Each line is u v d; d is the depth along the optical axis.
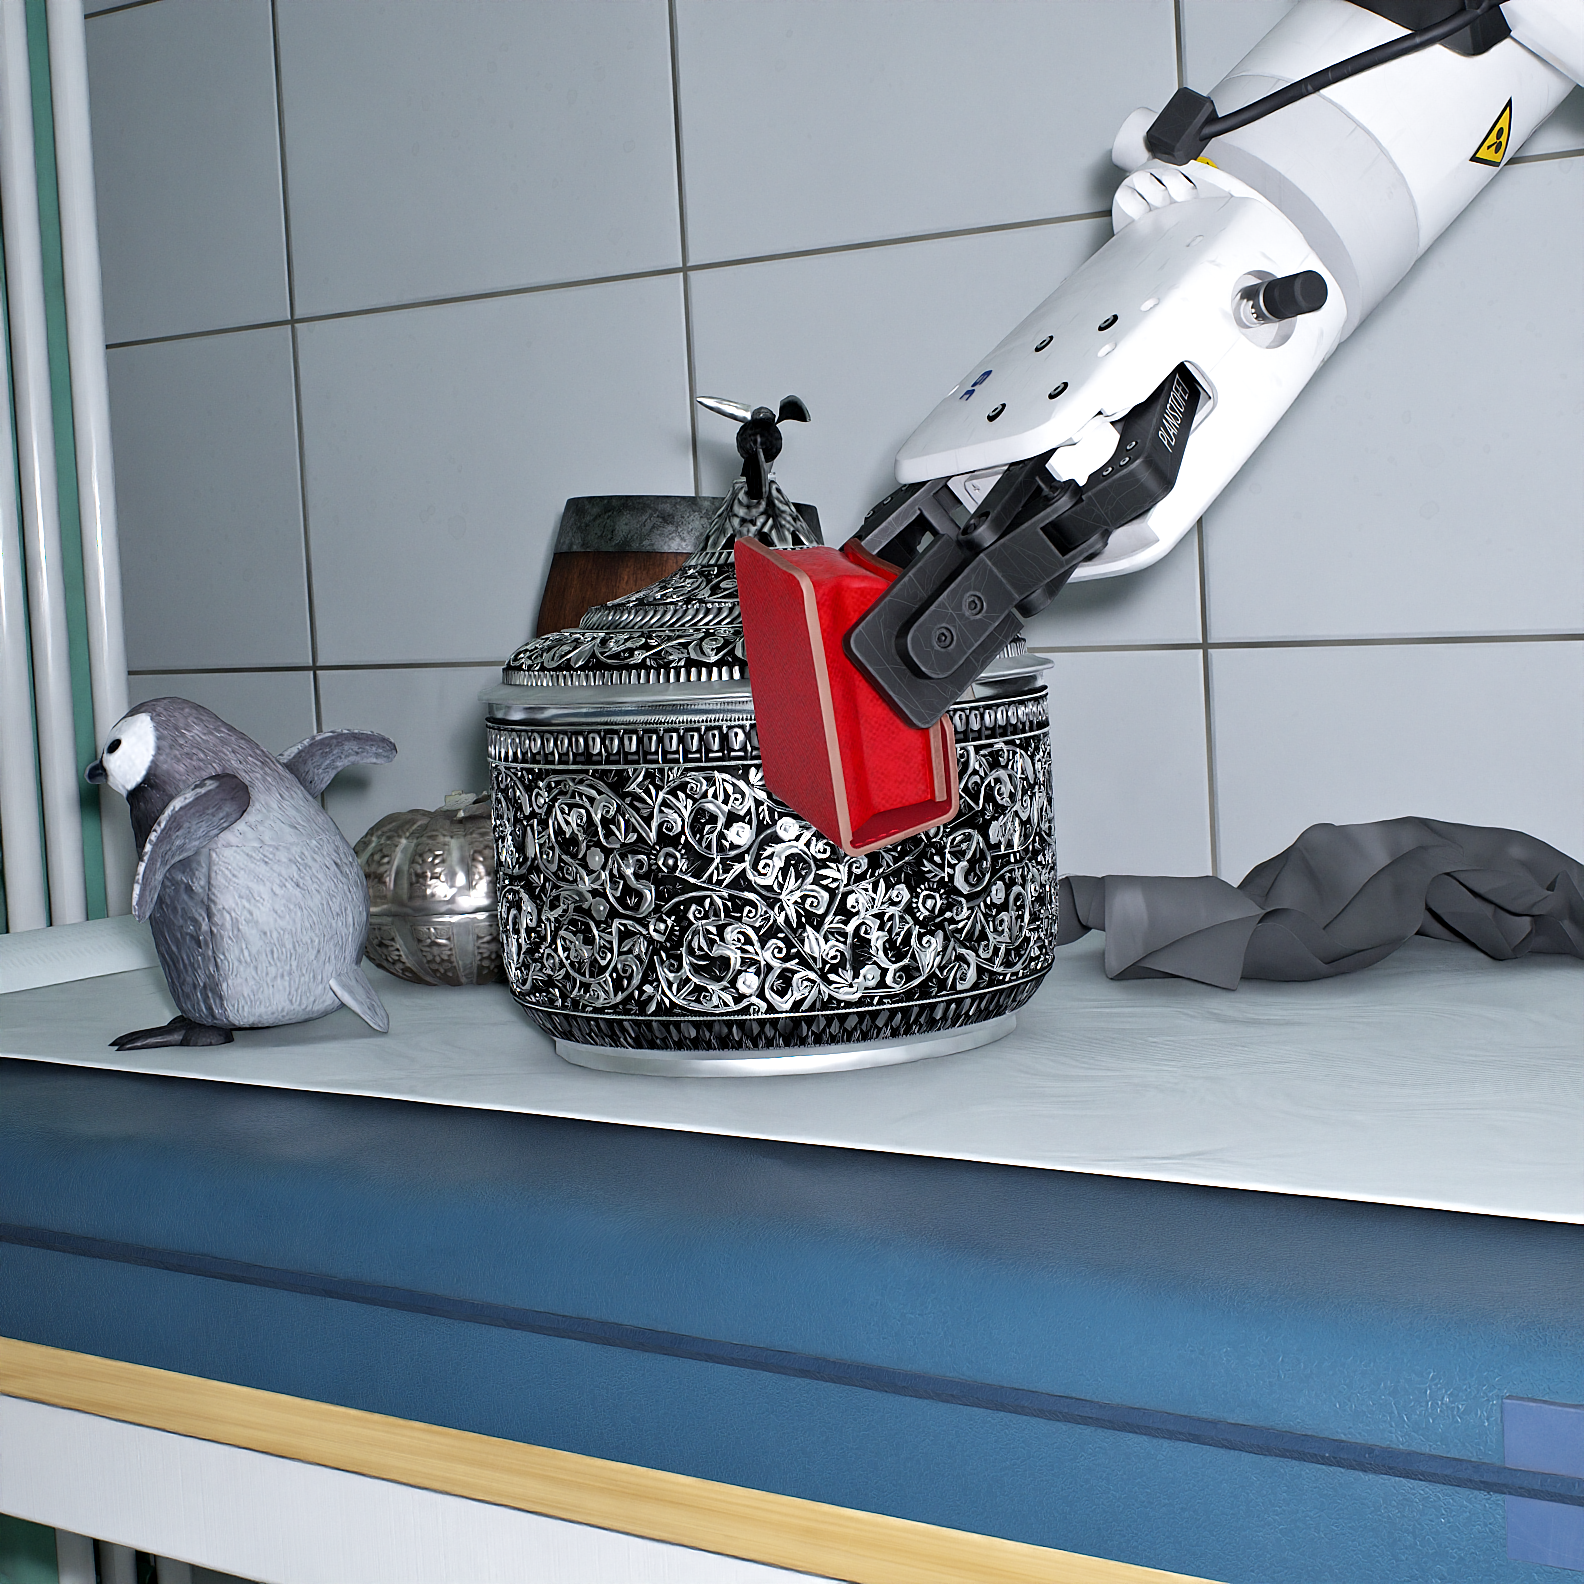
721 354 1.531
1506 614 1.275
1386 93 0.812
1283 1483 0.611
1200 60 1.342
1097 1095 0.818
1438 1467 0.586
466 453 1.651
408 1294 0.768
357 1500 0.813
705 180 1.527
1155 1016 0.948
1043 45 1.393
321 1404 0.796
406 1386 0.774
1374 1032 0.896
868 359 1.473
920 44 1.436
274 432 1.746
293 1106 0.882
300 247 1.718
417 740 1.696
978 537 0.751
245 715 1.785
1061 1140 0.760
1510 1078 0.807
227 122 1.747
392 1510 0.805
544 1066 0.913
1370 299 0.822
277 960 0.969
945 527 0.819
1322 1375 0.606
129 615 1.844
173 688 1.824
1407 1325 0.602
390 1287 0.774
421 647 1.687
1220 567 1.360
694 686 0.854
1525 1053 0.846
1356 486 1.313
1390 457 1.302
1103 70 1.374
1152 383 0.761
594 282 1.580
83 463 1.501
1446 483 1.286
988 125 1.416
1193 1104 0.798
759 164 1.504
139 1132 0.863
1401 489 1.300
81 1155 0.863
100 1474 0.884
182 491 1.802
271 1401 0.808
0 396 1.467
